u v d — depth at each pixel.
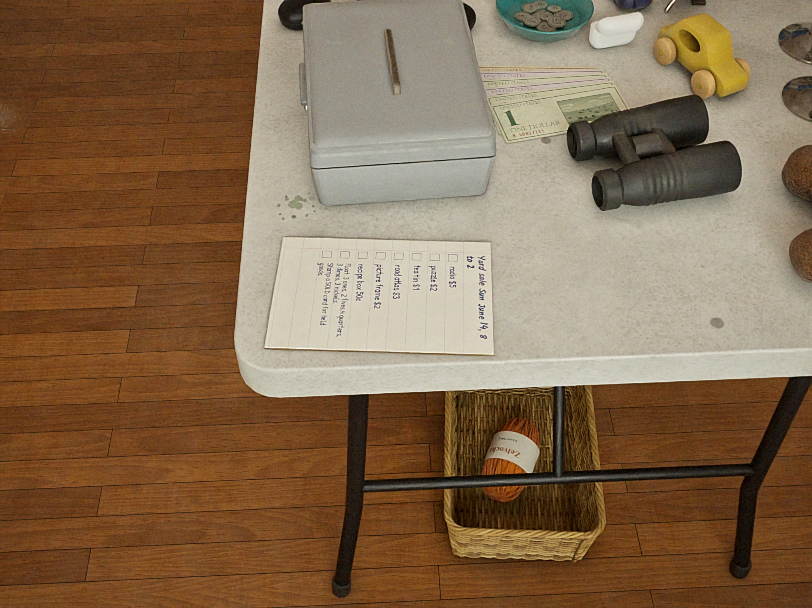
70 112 2.220
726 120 1.046
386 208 0.956
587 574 1.472
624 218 0.946
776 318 0.861
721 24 1.168
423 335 0.845
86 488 1.572
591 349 0.839
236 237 1.952
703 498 1.557
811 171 0.923
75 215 1.995
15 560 1.490
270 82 1.093
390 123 0.908
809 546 1.502
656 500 1.555
